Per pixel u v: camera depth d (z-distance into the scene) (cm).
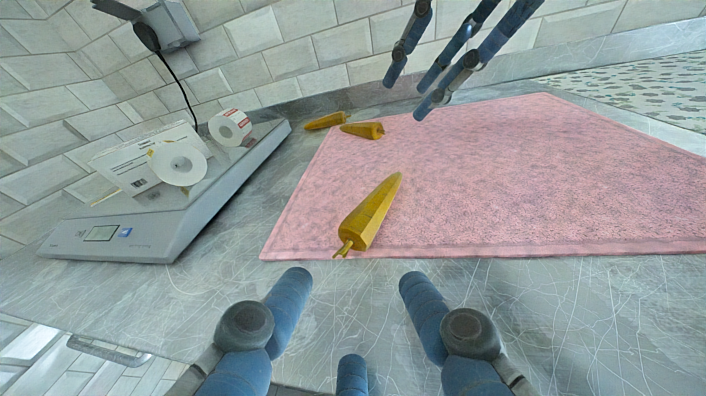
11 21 42.6
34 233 44.7
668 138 19.2
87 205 32.3
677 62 32.6
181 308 16.8
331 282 15.7
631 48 36.4
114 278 22.0
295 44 45.7
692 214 12.6
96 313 18.4
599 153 19.3
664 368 8.3
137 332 15.9
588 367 8.9
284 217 22.9
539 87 37.4
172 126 32.1
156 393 65.6
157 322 16.2
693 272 10.6
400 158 27.2
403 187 22.2
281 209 25.0
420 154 26.8
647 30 34.4
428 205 19.2
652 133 20.3
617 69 36.0
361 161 29.0
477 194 18.8
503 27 13.2
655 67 33.0
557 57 39.3
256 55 48.4
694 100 23.0
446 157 24.9
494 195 18.2
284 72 50.5
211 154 35.9
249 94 55.8
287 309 6.1
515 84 41.6
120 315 17.6
